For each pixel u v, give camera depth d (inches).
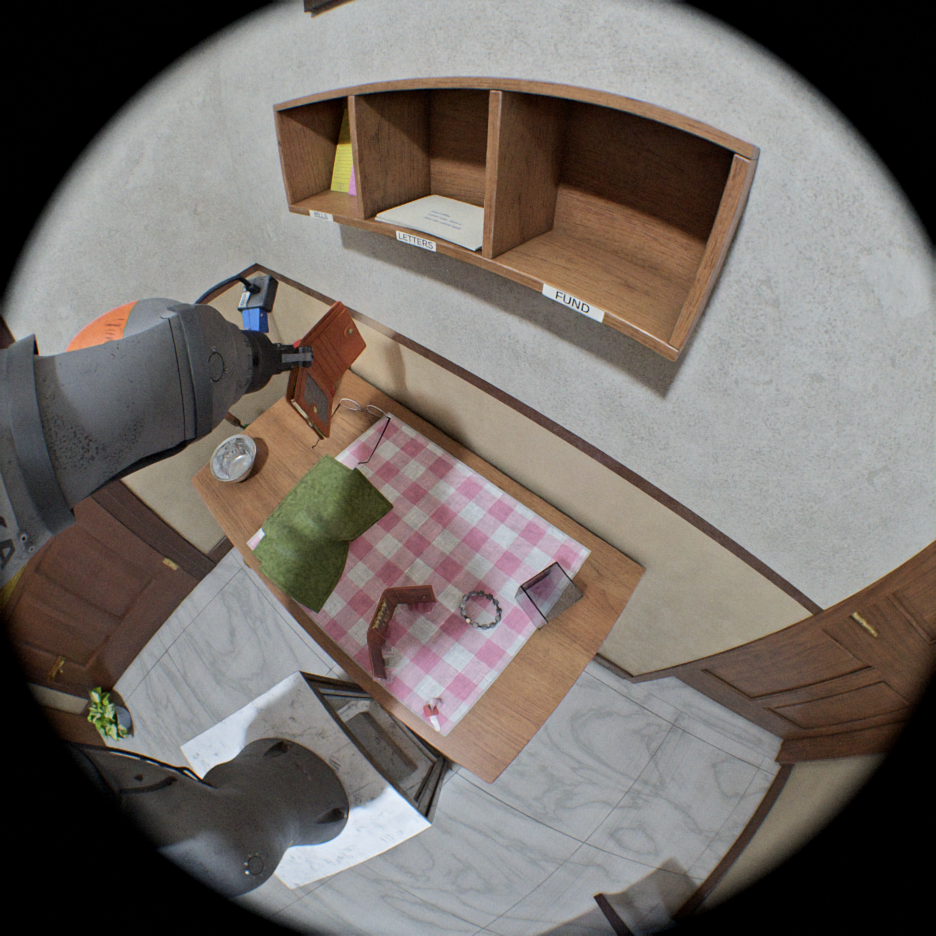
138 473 37.61
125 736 32.95
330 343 22.55
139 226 22.29
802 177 6.98
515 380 25.22
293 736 21.18
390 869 32.34
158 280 28.33
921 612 13.29
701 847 31.50
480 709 22.77
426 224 15.08
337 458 33.12
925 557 9.50
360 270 27.30
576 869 32.67
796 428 13.85
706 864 28.68
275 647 51.88
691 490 21.13
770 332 12.28
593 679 51.67
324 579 27.09
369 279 27.42
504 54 9.73
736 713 45.67
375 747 37.51
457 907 28.19
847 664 22.67
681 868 29.45
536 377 23.79
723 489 19.32
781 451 15.16
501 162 10.42
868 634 19.03
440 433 34.95
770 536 18.56
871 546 12.93
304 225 27.39
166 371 7.35
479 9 7.83
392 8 8.70
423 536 29.60
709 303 13.55
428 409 35.16
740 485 18.27
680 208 11.28
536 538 29.81
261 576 26.94
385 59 12.00
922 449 8.37
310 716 22.27
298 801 14.69
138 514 39.23
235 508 29.96
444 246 14.44
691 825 34.95
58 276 16.36
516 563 28.67
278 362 16.17
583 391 22.03
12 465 3.27
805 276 9.60
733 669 38.35
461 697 23.17
